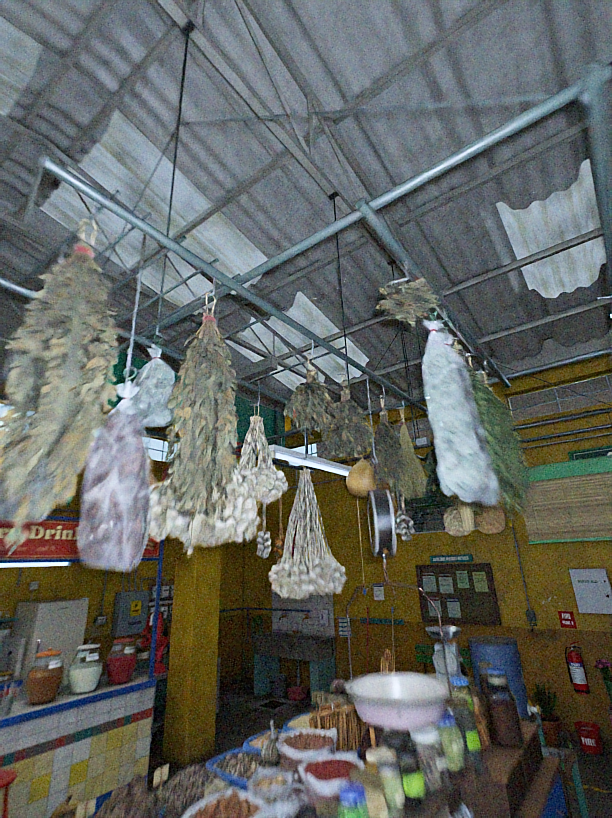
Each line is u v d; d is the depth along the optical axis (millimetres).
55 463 721
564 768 2383
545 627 5064
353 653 6408
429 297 1068
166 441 7631
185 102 3428
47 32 2961
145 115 3528
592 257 4480
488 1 2702
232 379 1028
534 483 2959
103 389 754
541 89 3142
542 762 2283
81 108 3537
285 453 2707
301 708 6020
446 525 3287
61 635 4916
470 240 4391
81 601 5176
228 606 7677
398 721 1246
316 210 4213
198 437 969
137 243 4734
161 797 1882
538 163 3624
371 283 5256
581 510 2763
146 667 5746
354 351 6481
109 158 3889
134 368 1080
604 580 4729
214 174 3913
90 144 3778
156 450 7426
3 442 654
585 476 2807
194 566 5004
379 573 6495
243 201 4147
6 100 3398
